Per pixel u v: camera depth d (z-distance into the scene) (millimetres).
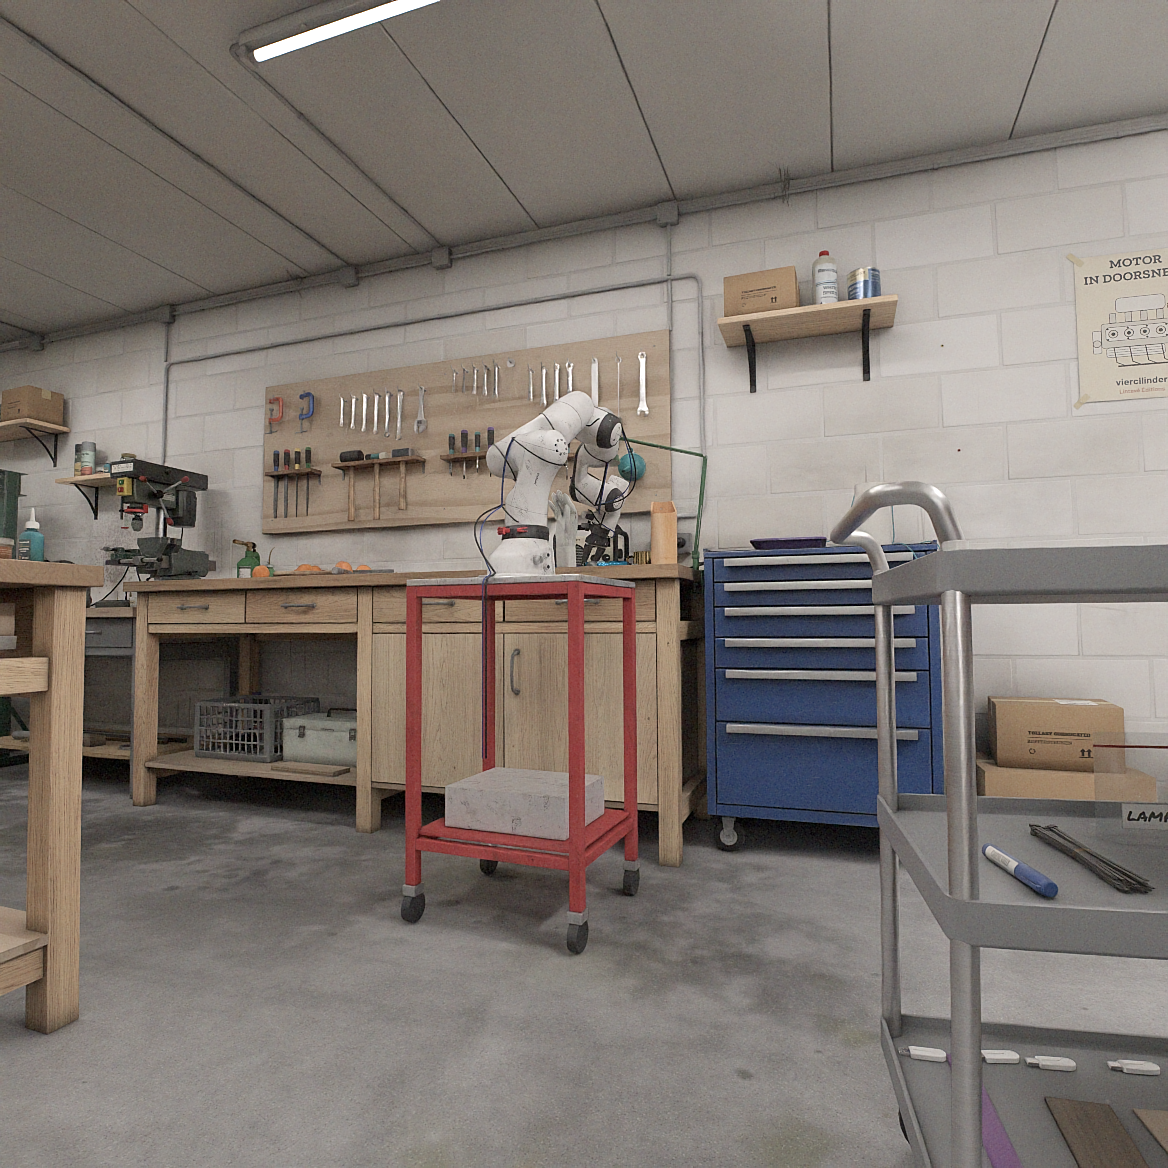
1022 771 2108
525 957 1565
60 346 4080
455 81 2235
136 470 3178
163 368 3797
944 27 2022
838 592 2159
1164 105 2317
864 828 2519
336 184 2764
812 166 2671
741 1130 1018
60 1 1899
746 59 2150
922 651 2074
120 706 3779
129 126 2407
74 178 2685
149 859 2213
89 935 1663
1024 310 2468
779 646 2175
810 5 1953
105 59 2109
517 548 1789
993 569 636
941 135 2489
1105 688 2334
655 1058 1194
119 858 2220
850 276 2508
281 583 2610
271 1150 978
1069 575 621
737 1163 953
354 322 3398
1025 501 2439
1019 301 2474
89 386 3982
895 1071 885
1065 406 2413
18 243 3138
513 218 3018
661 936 1667
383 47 2094
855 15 1985
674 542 2204
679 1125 1030
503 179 2747
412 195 2845
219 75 2189
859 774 2114
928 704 2062
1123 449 2350
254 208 2916
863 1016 1313
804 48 2106
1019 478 2448
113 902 1865
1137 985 1398
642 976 1477
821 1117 1042
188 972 1490
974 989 624
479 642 2389
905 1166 941
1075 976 1442
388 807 2856
